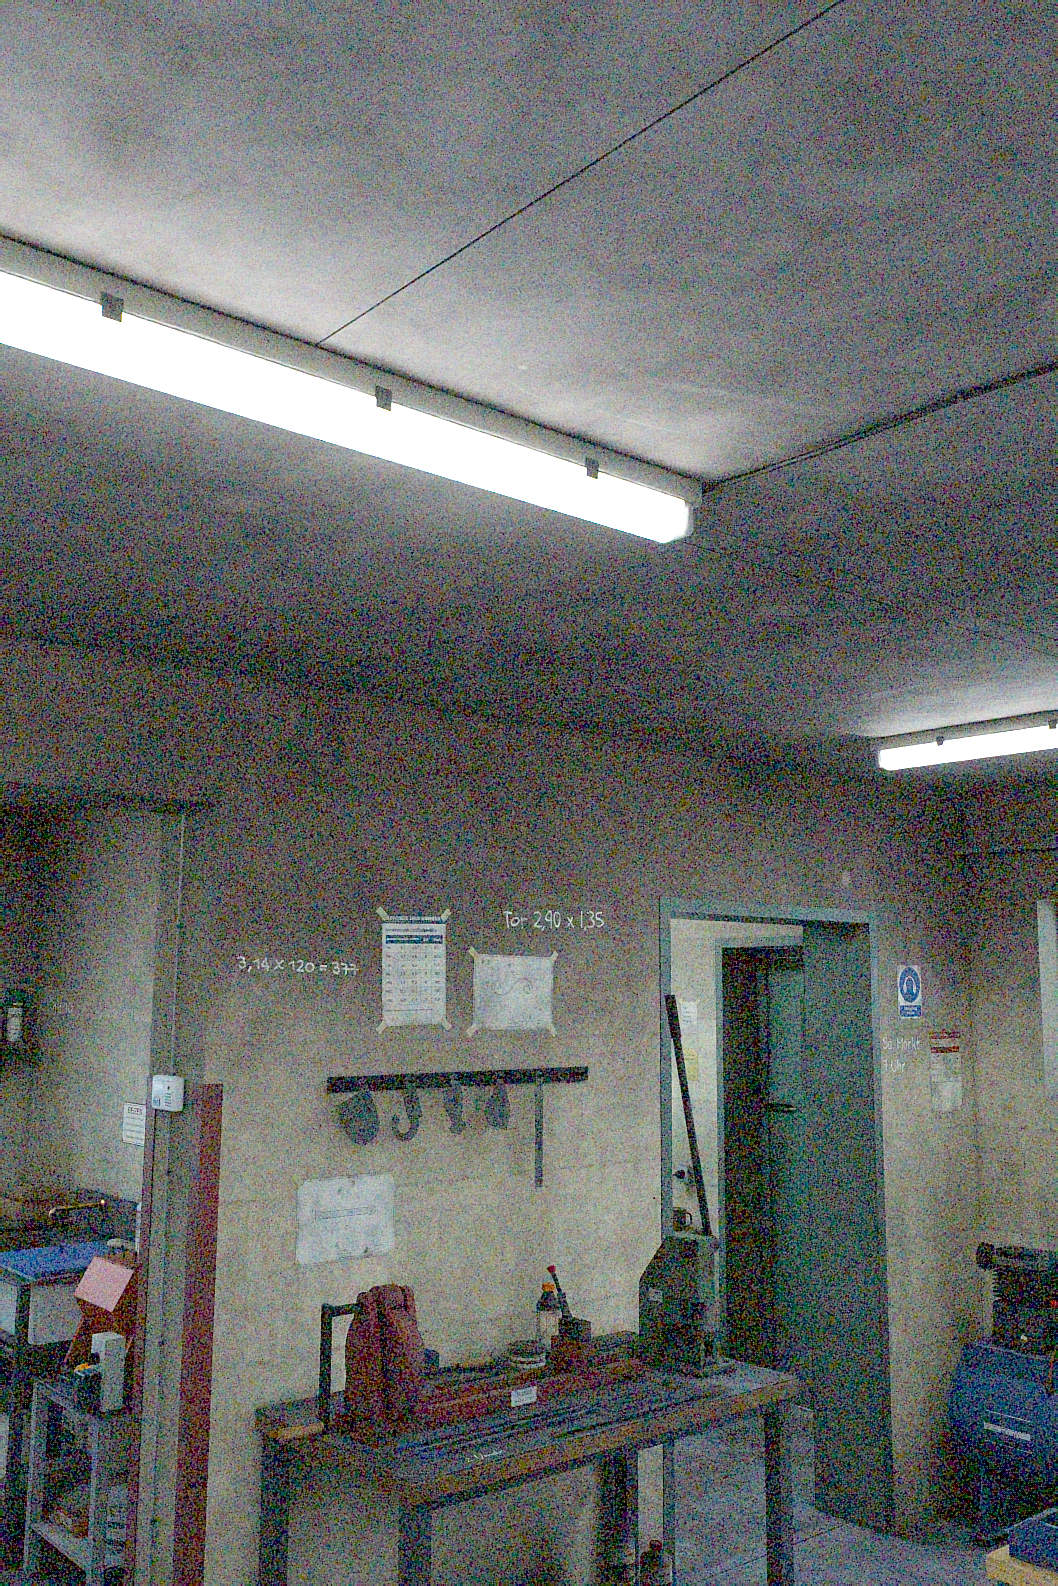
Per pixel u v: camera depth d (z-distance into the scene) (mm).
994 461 2044
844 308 1589
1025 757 4623
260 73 1188
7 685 3096
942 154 1295
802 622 2949
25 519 2332
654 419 1902
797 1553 4586
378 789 3717
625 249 1465
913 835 5302
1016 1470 4618
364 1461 2926
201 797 3375
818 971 5208
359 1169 3551
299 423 1688
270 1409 3270
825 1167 5093
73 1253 4812
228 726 3444
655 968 4323
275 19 1121
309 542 2442
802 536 2389
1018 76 1184
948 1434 5038
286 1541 3223
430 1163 3695
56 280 1479
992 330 1639
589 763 4234
